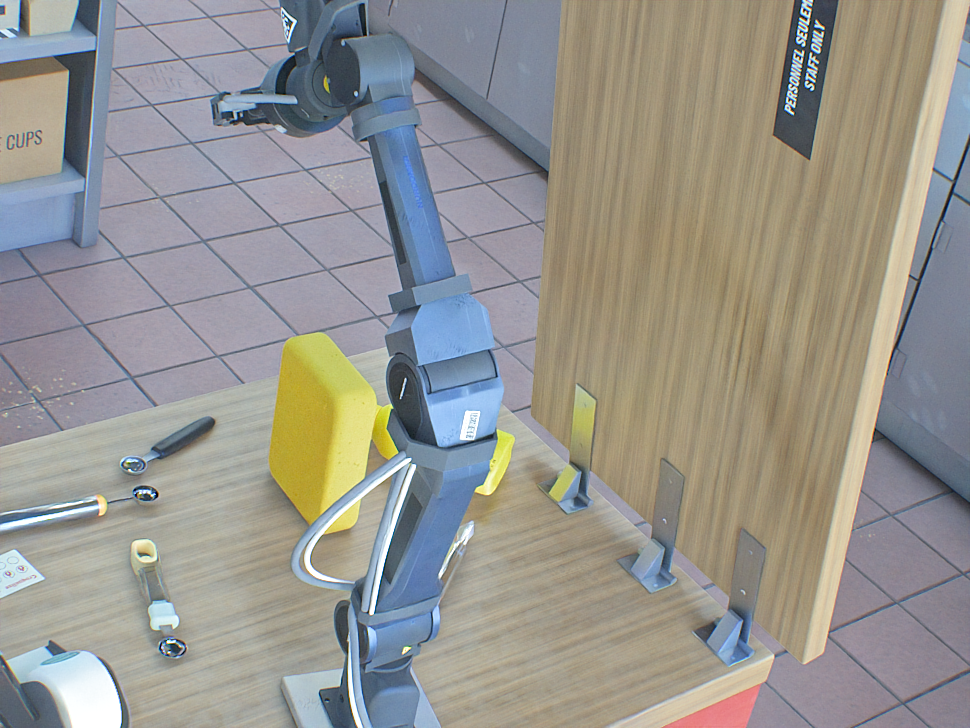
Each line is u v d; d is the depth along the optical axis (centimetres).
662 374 207.5
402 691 183.7
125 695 190.1
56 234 423.8
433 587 180.8
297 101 174.7
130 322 404.6
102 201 441.8
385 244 449.3
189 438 223.5
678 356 203.9
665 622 214.2
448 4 499.6
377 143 166.1
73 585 201.6
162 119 478.6
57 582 201.5
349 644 179.6
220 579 206.5
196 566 207.5
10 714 182.1
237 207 450.7
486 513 224.2
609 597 216.0
